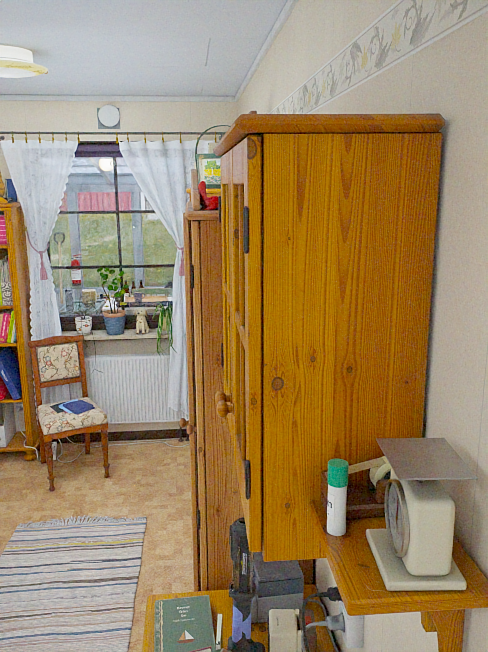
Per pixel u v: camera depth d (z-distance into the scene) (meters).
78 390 4.251
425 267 0.823
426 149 0.786
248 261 0.803
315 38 1.573
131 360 4.234
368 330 0.837
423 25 0.864
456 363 0.785
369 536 0.761
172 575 2.919
